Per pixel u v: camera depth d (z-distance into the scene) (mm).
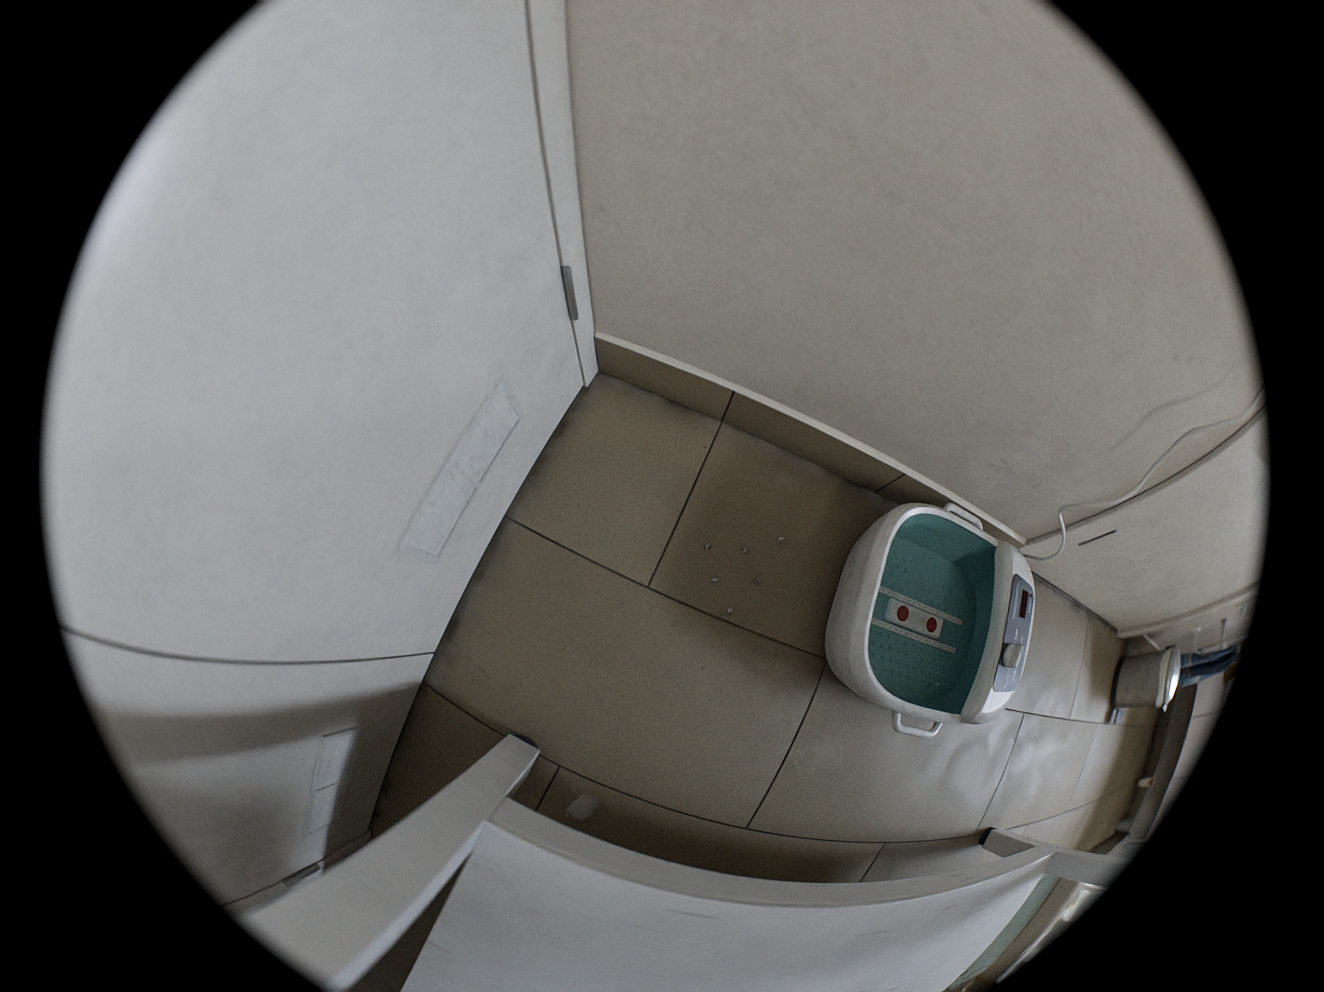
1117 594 373
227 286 83
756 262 340
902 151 171
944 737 425
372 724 323
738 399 548
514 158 230
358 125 99
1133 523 250
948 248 218
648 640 495
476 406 367
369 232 157
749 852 365
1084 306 156
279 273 112
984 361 285
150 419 58
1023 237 160
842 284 314
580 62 189
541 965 126
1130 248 76
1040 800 306
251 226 79
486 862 188
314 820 183
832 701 464
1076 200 96
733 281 375
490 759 321
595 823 384
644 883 196
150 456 61
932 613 487
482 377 355
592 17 143
